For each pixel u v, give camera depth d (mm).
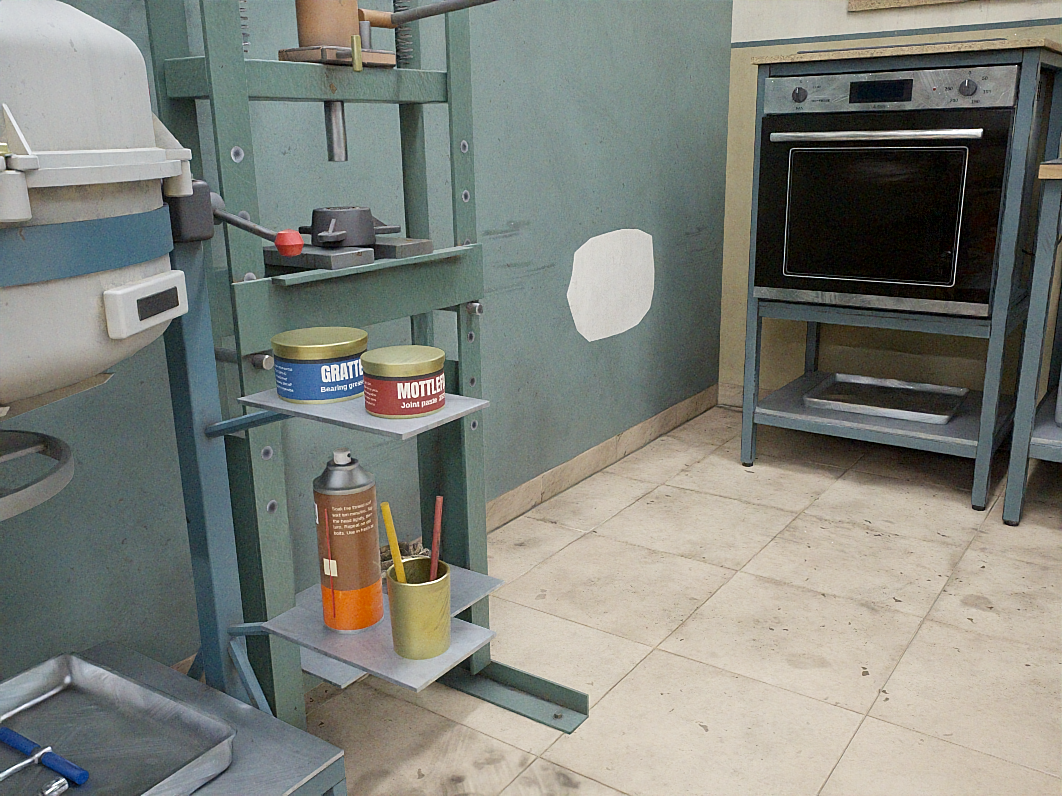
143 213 812
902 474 2768
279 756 1085
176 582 1656
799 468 2829
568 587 2117
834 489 2661
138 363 1537
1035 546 2286
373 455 2019
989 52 2246
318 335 996
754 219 2656
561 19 2357
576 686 1741
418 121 1536
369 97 1325
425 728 1626
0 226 685
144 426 1561
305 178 1764
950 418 2636
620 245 2748
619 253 2749
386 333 1999
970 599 2036
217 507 1159
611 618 1980
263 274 1200
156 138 893
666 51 2811
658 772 1506
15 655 1439
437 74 1431
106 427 1507
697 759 1535
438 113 2037
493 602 2055
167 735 1121
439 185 2071
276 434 1253
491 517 2409
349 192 1859
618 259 2749
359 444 1979
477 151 2161
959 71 2254
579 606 2032
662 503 2583
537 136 2342
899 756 1536
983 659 1809
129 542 1569
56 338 731
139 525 1580
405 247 1368
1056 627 1920
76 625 1513
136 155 793
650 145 2812
